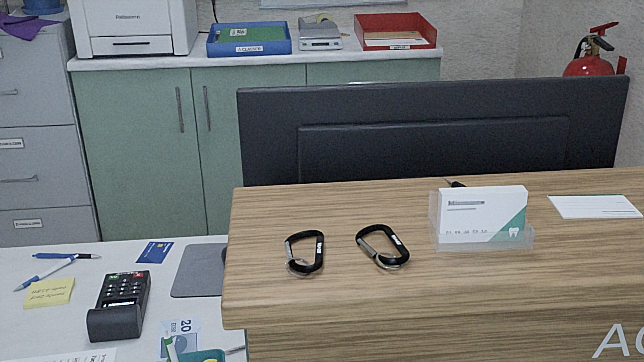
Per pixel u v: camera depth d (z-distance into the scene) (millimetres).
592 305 598
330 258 632
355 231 681
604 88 881
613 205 720
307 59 2195
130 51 2166
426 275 601
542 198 744
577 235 665
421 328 685
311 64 2224
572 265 613
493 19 2646
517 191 630
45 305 1150
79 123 2266
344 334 680
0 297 1181
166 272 1244
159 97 2229
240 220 710
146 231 2441
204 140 2308
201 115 2268
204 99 2203
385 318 586
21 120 2202
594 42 1846
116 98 2218
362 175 903
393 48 2220
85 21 2117
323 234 659
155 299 1163
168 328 1081
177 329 1078
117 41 2149
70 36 2223
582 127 903
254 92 860
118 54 2183
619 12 1910
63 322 1107
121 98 2220
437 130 880
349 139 879
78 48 2148
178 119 2267
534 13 2517
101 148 2289
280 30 2404
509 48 2702
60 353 1033
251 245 659
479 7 2620
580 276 596
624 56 1893
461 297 583
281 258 634
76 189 2323
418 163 899
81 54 2157
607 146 917
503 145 894
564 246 645
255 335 671
